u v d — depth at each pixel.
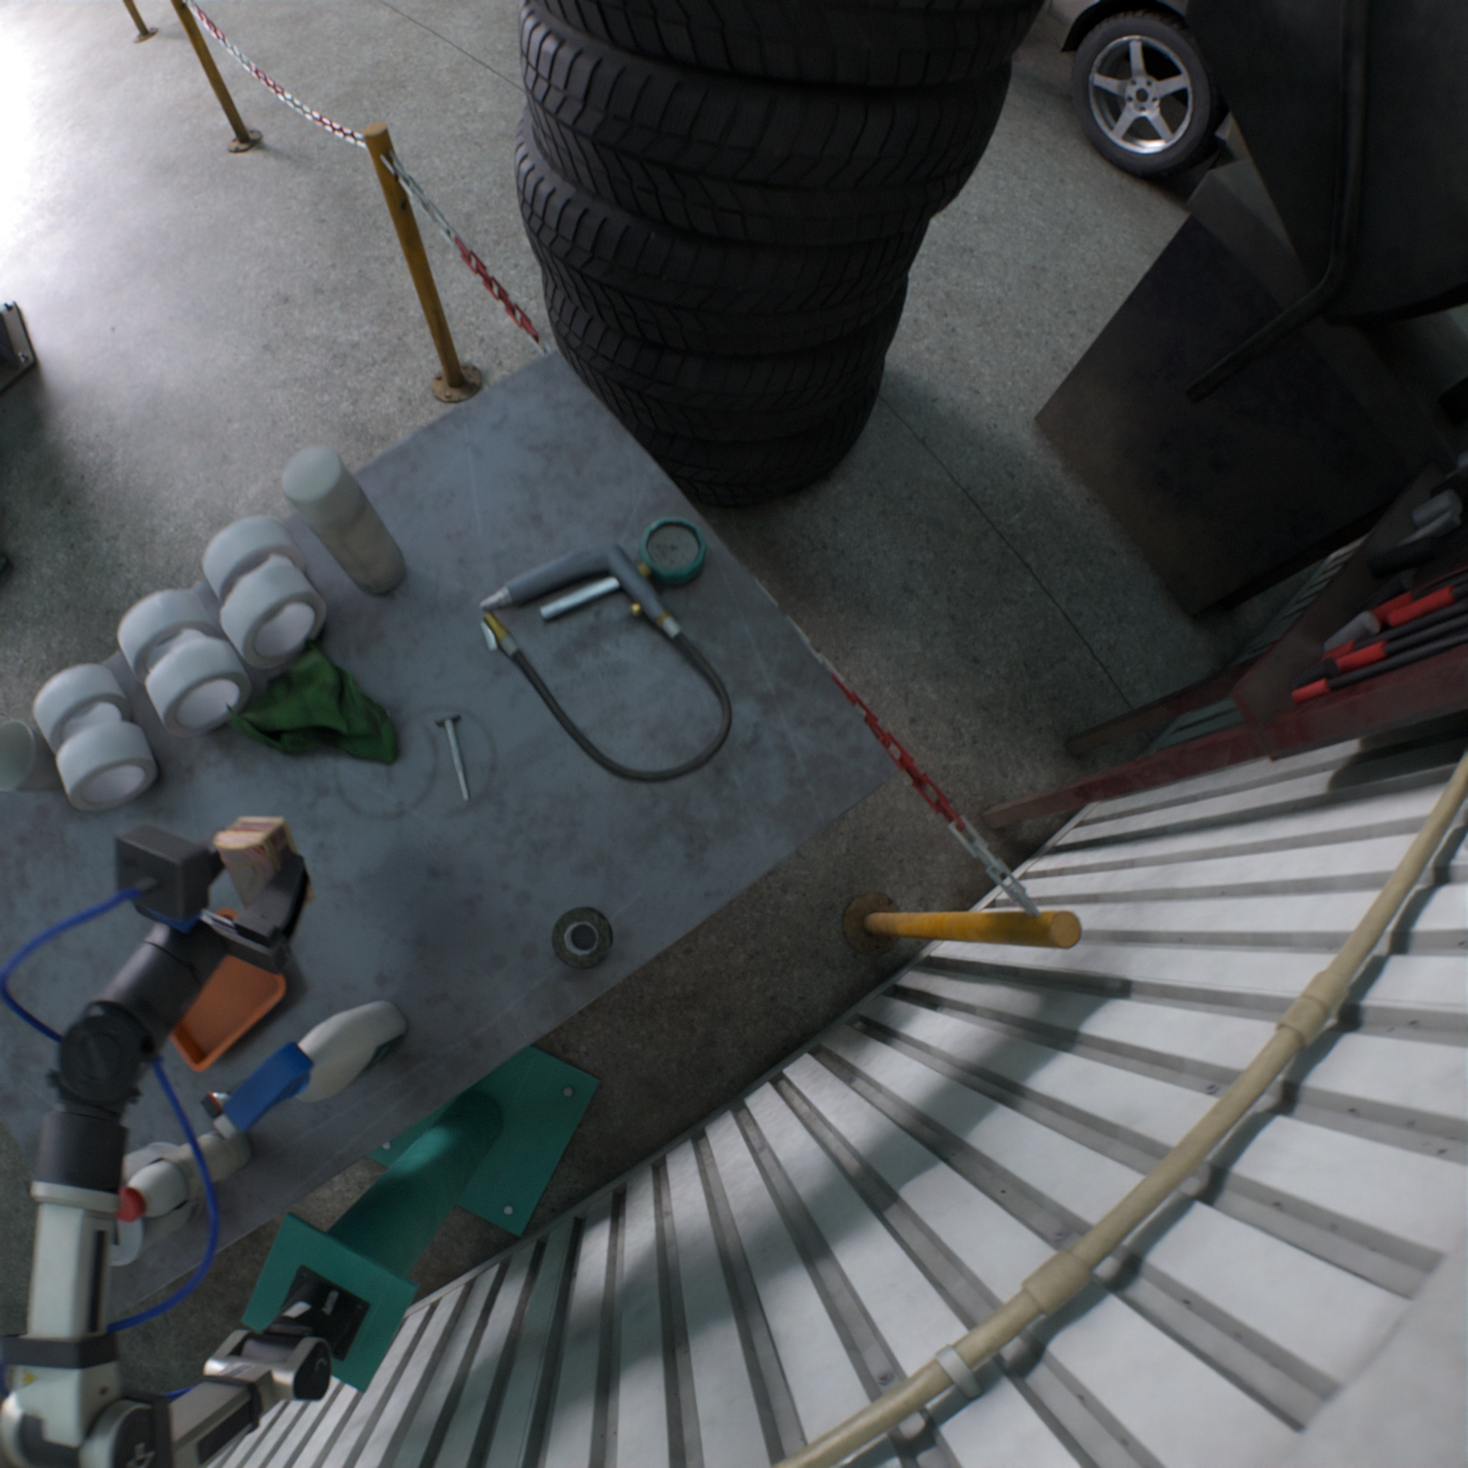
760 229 0.856
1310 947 0.595
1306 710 0.674
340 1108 0.724
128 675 0.781
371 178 1.844
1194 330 1.120
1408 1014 0.409
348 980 0.741
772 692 0.782
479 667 0.783
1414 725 0.696
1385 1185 0.313
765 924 1.565
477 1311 1.211
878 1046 1.236
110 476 1.701
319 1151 0.718
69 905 0.746
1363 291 0.681
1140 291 1.166
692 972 1.552
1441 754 0.601
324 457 0.598
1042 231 1.842
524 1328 1.029
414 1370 1.088
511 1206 1.471
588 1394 0.745
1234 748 0.807
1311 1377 0.258
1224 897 0.820
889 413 1.727
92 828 0.758
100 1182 0.367
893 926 1.363
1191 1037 0.622
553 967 0.745
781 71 0.618
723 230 0.869
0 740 0.689
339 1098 0.725
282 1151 0.717
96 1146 0.374
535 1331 0.994
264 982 0.736
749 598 0.795
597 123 0.752
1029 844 1.590
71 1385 0.295
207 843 0.558
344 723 0.754
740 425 1.333
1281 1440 0.236
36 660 1.632
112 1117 0.397
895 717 1.623
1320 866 0.665
